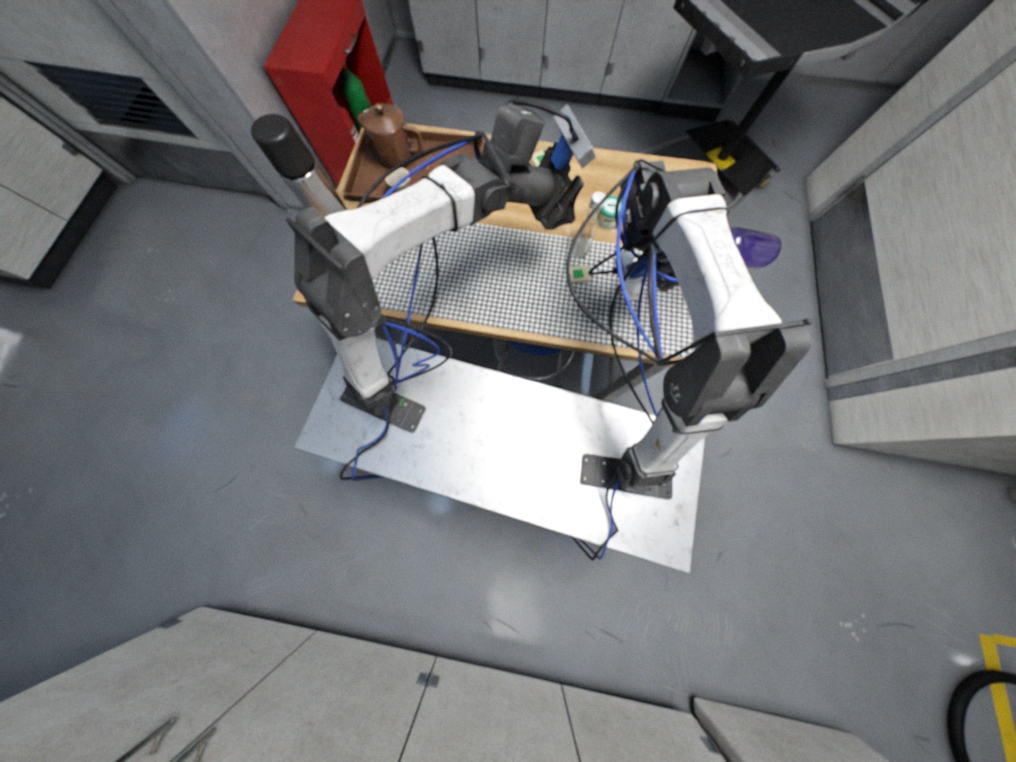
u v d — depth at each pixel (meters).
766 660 1.156
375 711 0.818
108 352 1.496
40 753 0.605
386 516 1.293
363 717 0.795
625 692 1.131
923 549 1.253
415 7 1.621
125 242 1.664
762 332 0.311
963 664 1.152
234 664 0.888
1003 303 0.949
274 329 1.525
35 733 0.636
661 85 1.747
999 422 0.916
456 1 1.572
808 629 1.181
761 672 1.146
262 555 1.256
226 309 1.555
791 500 1.304
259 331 1.522
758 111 1.437
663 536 0.658
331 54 1.227
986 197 1.026
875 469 1.336
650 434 0.501
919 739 1.095
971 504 1.298
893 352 1.201
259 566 1.246
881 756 0.983
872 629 1.181
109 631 1.190
